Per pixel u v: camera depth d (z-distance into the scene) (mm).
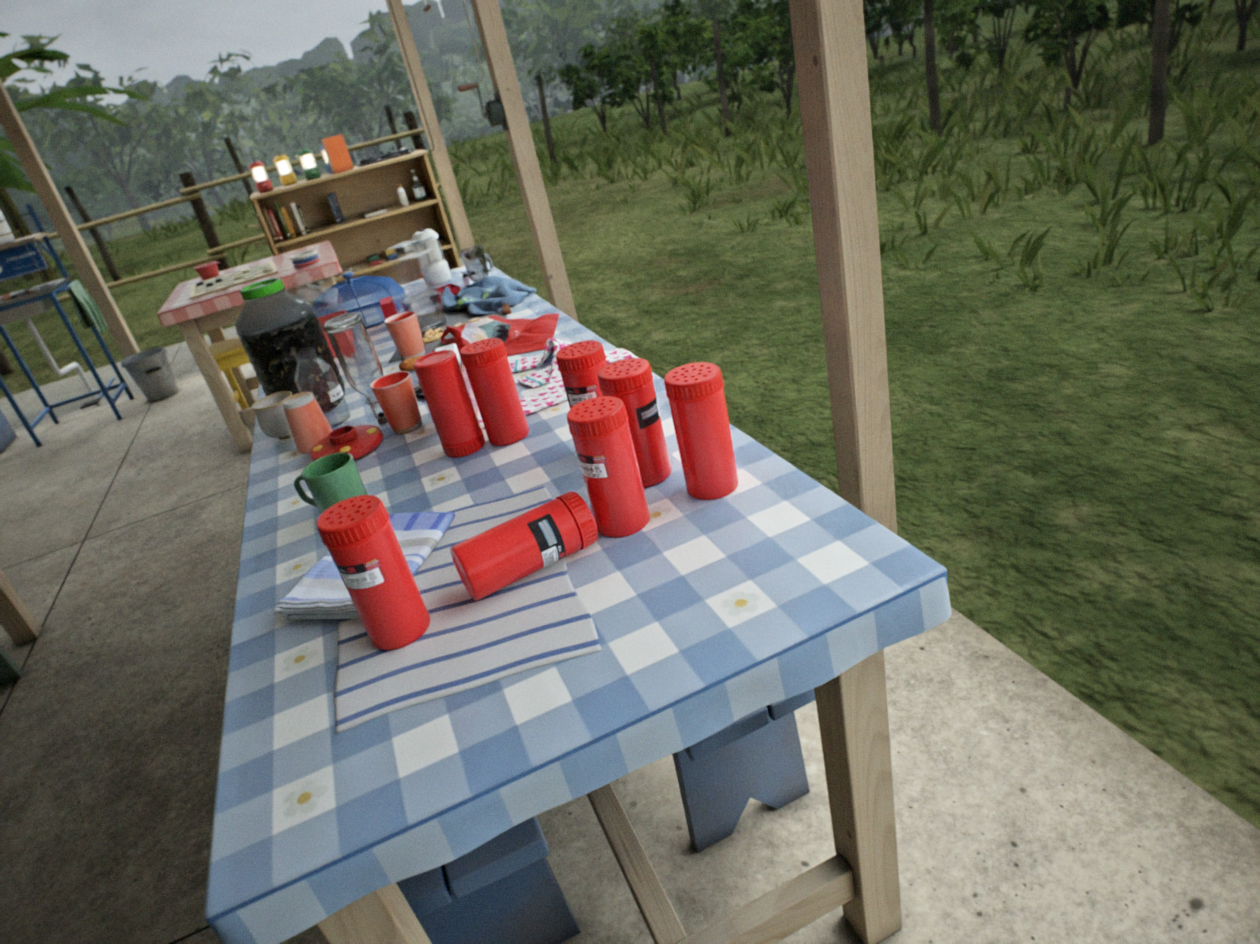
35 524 3584
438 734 804
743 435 1243
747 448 1203
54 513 3654
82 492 3822
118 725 2147
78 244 4757
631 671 827
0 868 1767
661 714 779
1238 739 1421
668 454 1173
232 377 4092
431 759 775
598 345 1217
